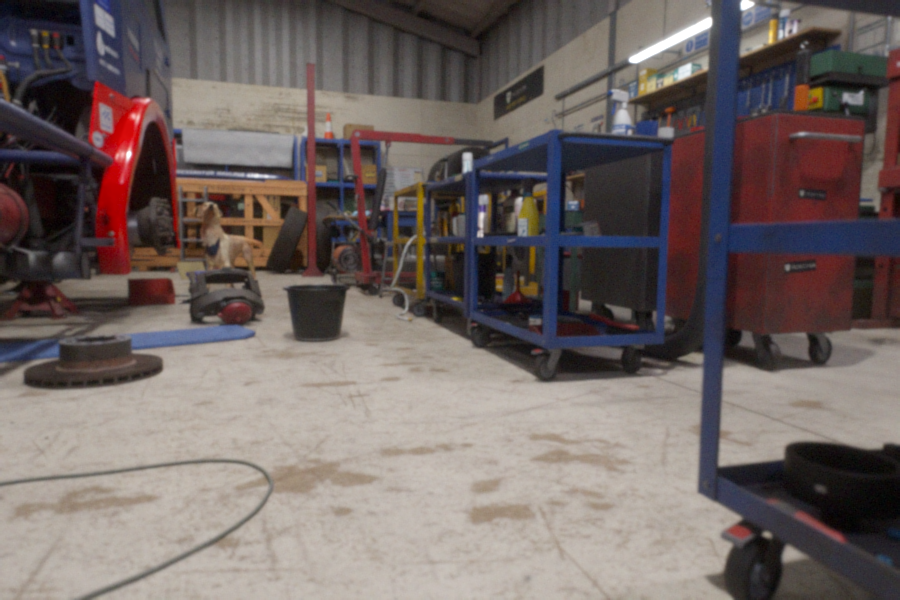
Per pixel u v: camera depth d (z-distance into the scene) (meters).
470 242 2.865
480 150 10.022
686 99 5.647
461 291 3.449
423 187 3.733
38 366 2.092
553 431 1.543
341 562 0.904
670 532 1.011
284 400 1.813
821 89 3.655
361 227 5.516
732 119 0.793
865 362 2.528
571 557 0.926
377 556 0.922
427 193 3.575
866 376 2.255
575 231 2.210
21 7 3.081
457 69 11.285
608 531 1.011
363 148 10.744
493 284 3.782
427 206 3.582
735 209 2.390
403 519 1.045
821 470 0.731
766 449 1.430
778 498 0.844
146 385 1.985
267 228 9.322
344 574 0.872
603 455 1.373
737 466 0.879
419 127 11.109
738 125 2.371
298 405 1.760
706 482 0.844
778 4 4.639
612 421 1.637
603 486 1.198
